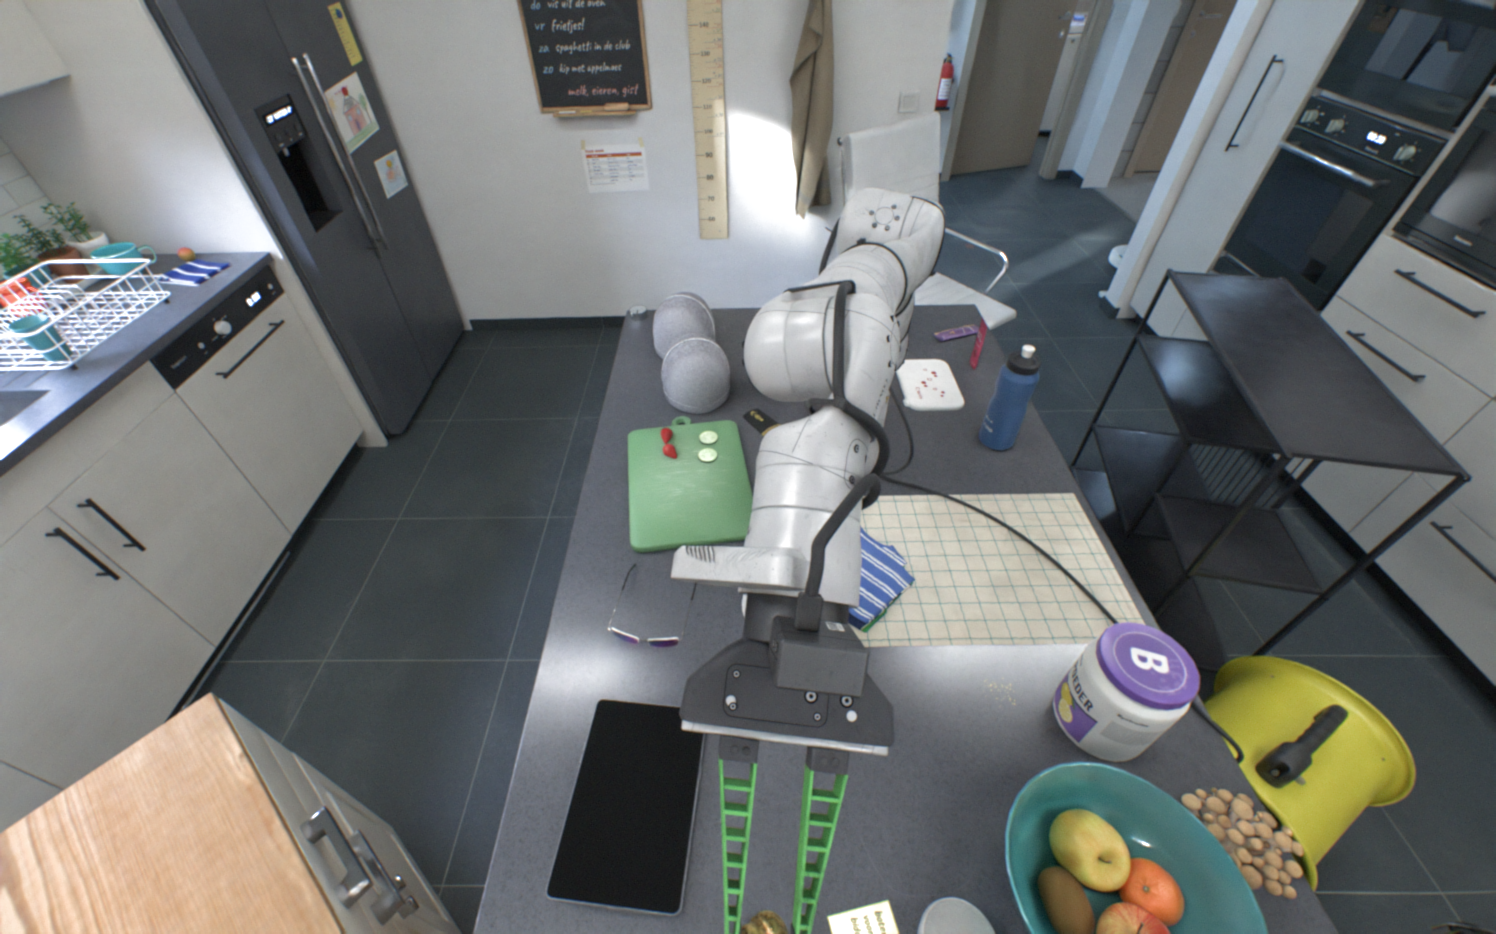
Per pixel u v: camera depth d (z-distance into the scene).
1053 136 4.788
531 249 3.130
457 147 2.794
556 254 3.148
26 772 1.419
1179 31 4.267
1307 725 1.376
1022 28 4.422
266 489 2.121
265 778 1.003
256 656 2.000
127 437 1.648
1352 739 1.361
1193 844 0.697
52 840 0.921
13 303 1.722
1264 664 1.543
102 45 1.710
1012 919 0.710
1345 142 2.121
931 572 1.067
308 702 1.881
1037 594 1.028
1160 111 4.694
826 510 0.363
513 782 0.833
